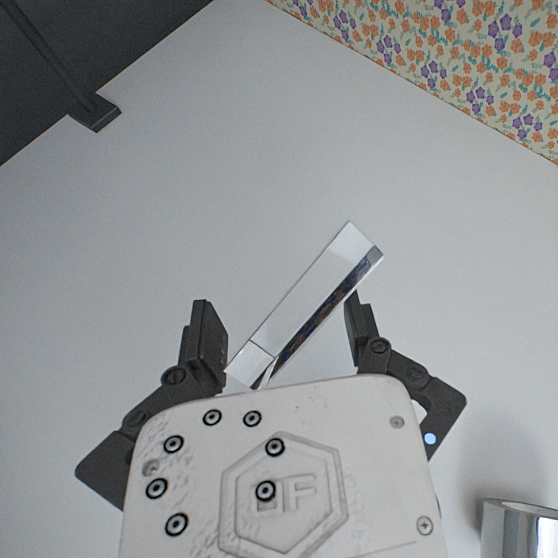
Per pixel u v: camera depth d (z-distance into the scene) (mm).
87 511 403
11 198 500
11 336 449
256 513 94
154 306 475
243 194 533
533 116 556
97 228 499
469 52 531
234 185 536
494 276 530
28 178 511
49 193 507
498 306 517
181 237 505
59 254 484
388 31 572
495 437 464
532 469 456
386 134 587
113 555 393
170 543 90
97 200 511
